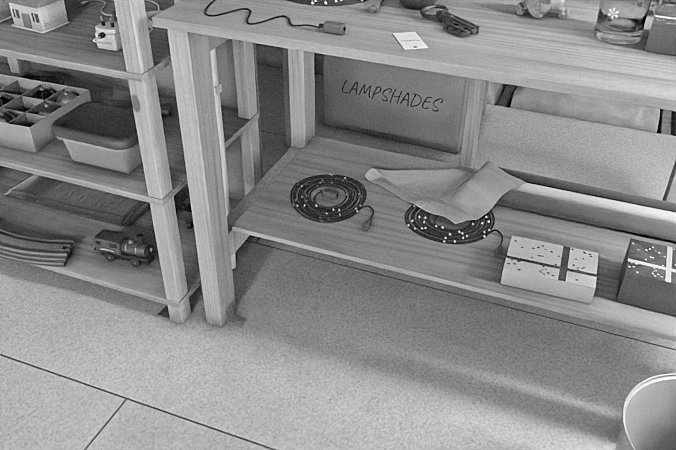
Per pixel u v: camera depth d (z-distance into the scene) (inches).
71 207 77.20
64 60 54.14
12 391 59.94
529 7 49.87
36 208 77.49
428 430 57.13
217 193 59.55
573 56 44.59
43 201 78.17
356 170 71.72
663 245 61.94
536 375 62.10
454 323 67.37
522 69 42.81
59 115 66.48
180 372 61.90
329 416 58.17
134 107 54.16
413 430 57.11
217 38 54.09
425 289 71.38
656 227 61.88
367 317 67.91
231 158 76.49
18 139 64.36
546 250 58.26
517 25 49.08
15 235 71.43
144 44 51.72
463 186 67.11
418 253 60.60
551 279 55.36
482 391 60.54
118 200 78.17
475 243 61.86
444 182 69.64
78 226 74.83
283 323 67.10
